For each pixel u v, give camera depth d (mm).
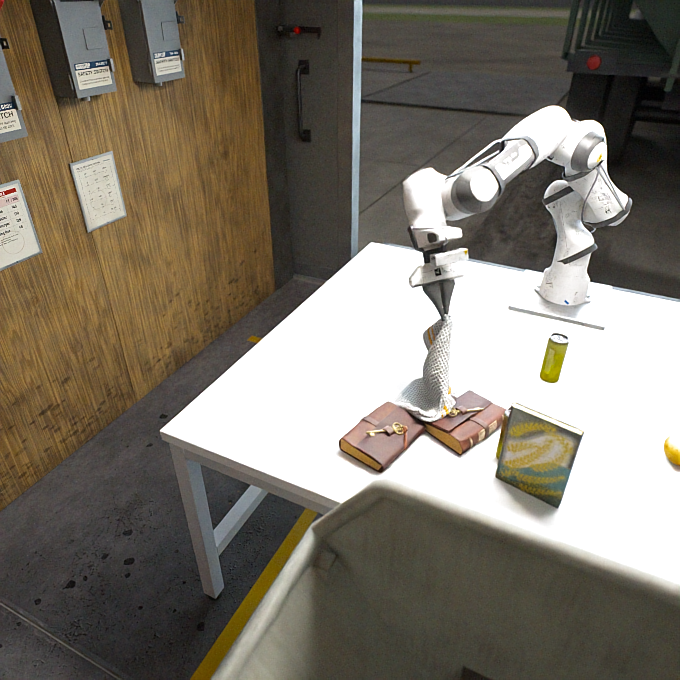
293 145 3161
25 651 1598
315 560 951
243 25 2577
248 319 3178
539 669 885
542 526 1110
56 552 1875
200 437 1325
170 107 2290
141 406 2524
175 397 2580
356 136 3009
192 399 2568
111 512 2018
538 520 1122
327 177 3165
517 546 750
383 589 972
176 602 1725
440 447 1298
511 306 1835
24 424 2023
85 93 1795
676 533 1097
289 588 881
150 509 2030
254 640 807
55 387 2109
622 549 1065
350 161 3045
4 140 1575
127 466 2210
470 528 774
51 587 1768
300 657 868
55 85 1790
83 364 2205
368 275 2059
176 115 2332
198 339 2857
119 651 1601
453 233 1225
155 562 1844
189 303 2718
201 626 1661
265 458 1267
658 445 1305
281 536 1932
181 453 1371
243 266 3068
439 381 1332
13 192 1765
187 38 2282
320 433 1337
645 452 1286
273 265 3360
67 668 1559
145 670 1557
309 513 2014
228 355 2871
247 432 1340
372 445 1247
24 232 1832
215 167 2644
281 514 2013
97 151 2020
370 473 1229
